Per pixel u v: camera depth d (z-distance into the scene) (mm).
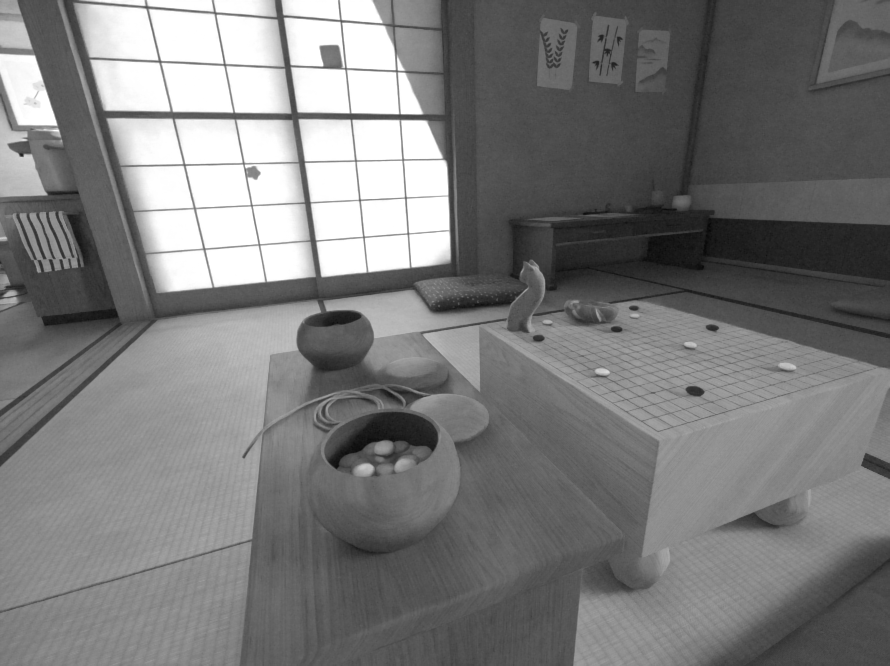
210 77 2021
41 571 685
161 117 1992
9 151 3157
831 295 2038
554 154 2680
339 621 294
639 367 636
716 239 2959
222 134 2106
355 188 2372
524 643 404
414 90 2324
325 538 367
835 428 580
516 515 382
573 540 352
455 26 2241
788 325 1655
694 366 631
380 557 345
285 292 2427
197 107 2039
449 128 2436
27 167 3219
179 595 632
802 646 468
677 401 533
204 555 701
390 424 427
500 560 337
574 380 604
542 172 2689
